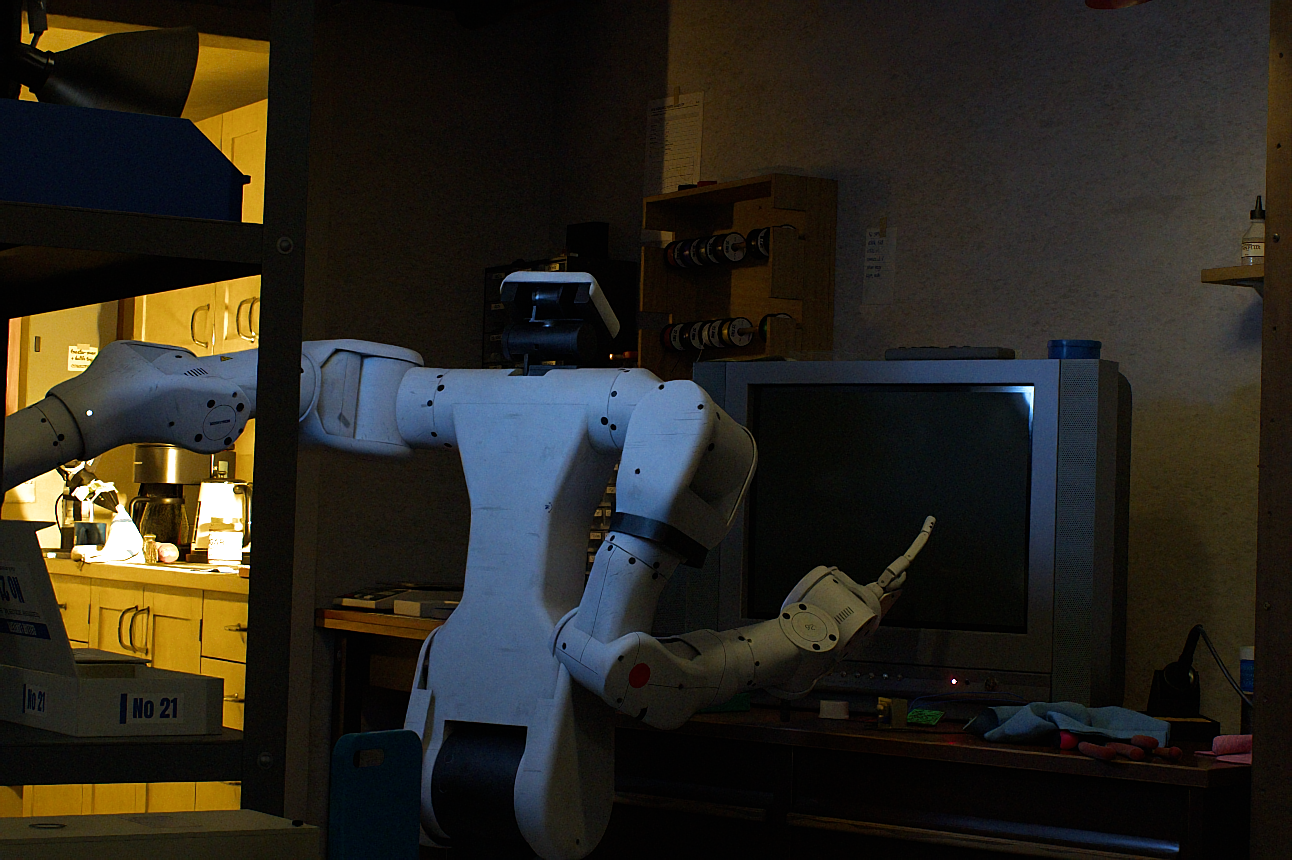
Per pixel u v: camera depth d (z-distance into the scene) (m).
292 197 1.965
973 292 4.267
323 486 5.311
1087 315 4.014
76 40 6.281
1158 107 3.894
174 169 1.966
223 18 5.212
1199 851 2.922
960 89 4.324
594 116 5.419
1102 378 3.407
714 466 3.020
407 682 5.053
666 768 3.472
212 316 6.669
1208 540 3.756
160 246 1.916
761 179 4.598
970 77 4.301
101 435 2.972
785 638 3.163
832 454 3.623
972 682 3.474
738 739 3.364
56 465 2.960
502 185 5.520
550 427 3.114
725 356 4.902
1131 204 3.937
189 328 6.835
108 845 1.500
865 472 3.591
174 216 1.922
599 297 3.178
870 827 3.222
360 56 5.366
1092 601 3.387
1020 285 4.161
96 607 6.566
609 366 5.177
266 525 1.951
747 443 3.071
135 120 1.951
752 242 4.685
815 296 4.597
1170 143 3.867
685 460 2.971
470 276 5.480
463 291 5.472
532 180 5.555
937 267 4.356
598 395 3.090
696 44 5.073
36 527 1.919
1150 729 3.220
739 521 3.688
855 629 3.223
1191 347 3.806
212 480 6.855
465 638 3.126
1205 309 3.784
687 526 2.998
